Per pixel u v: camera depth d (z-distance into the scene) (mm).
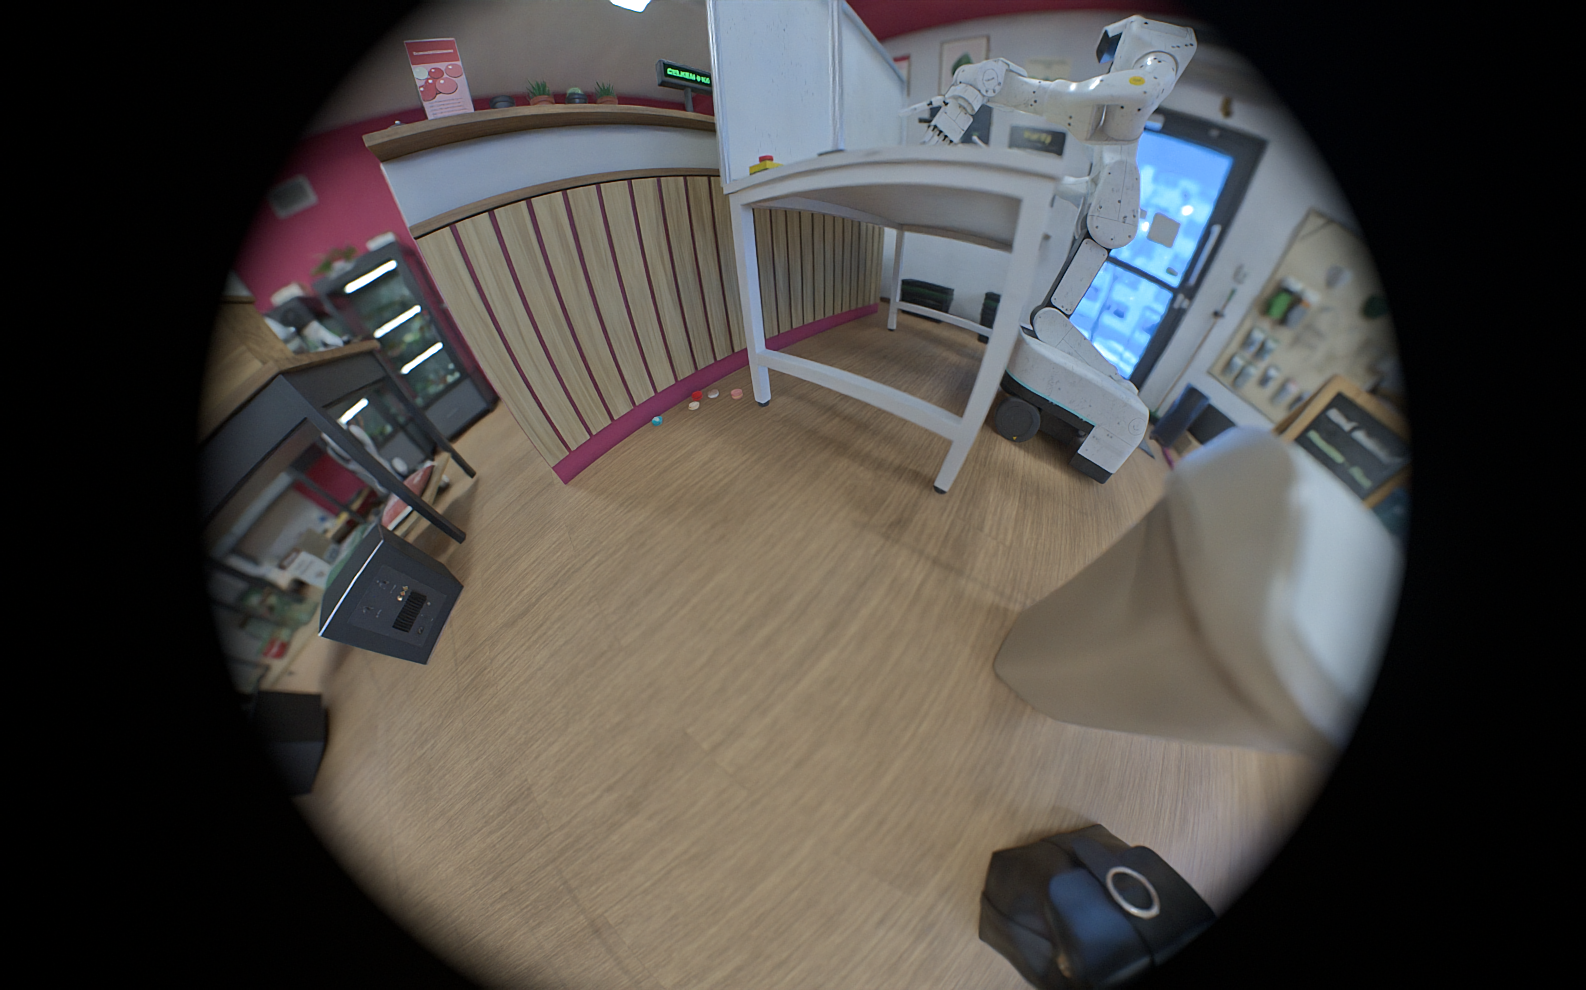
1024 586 472
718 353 1049
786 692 382
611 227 444
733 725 333
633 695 347
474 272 231
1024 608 436
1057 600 296
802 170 319
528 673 316
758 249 881
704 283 810
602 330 626
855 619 478
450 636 292
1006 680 321
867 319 1778
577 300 501
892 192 433
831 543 599
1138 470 690
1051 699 222
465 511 636
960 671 376
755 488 714
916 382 1094
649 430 917
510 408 471
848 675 401
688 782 243
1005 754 235
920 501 666
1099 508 585
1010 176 164
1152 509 161
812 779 262
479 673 265
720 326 981
